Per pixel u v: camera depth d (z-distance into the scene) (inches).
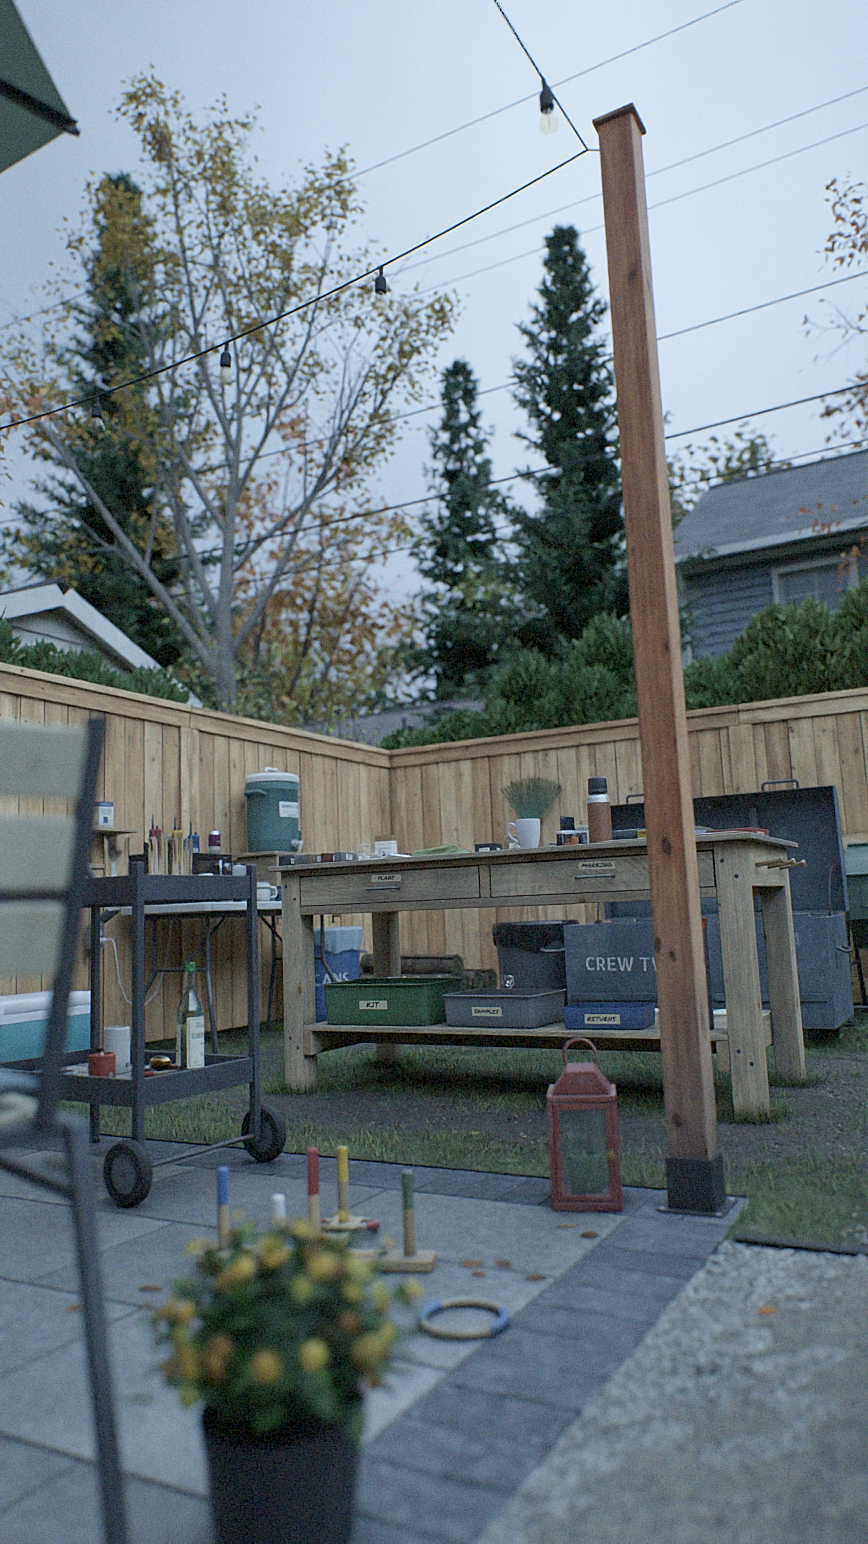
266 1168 105.11
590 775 269.85
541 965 204.83
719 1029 125.83
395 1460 47.83
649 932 188.61
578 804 270.69
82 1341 63.06
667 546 92.62
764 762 248.09
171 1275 74.32
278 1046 205.10
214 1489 39.79
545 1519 42.82
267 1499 38.62
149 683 284.76
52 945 41.26
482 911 281.37
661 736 89.73
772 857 137.17
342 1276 42.58
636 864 128.05
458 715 348.29
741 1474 45.48
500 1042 149.44
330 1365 39.37
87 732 40.73
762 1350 58.07
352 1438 40.35
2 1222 89.53
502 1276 71.32
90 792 41.07
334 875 150.42
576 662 323.21
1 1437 51.56
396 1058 172.09
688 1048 85.89
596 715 308.37
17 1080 43.52
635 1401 52.63
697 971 86.93
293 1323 38.87
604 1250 75.90
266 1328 39.47
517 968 206.31
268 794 229.01
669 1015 86.95
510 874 136.43
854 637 272.42
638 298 94.97
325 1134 119.98
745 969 120.29
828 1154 101.22
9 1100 45.68
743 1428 49.41
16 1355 61.38
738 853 122.01
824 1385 53.43
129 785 209.81
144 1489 46.26
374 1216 86.87
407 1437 49.89
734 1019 120.34
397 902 144.66
